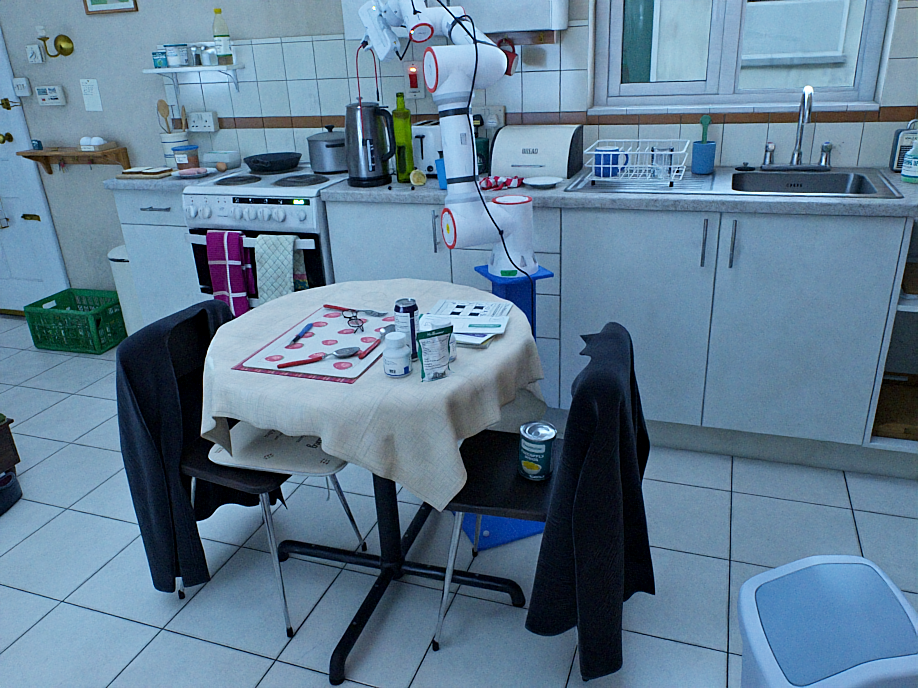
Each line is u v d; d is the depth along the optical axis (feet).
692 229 7.468
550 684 5.623
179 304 10.770
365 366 5.087
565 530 4.975
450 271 8.605
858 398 7.549
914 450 7.557
